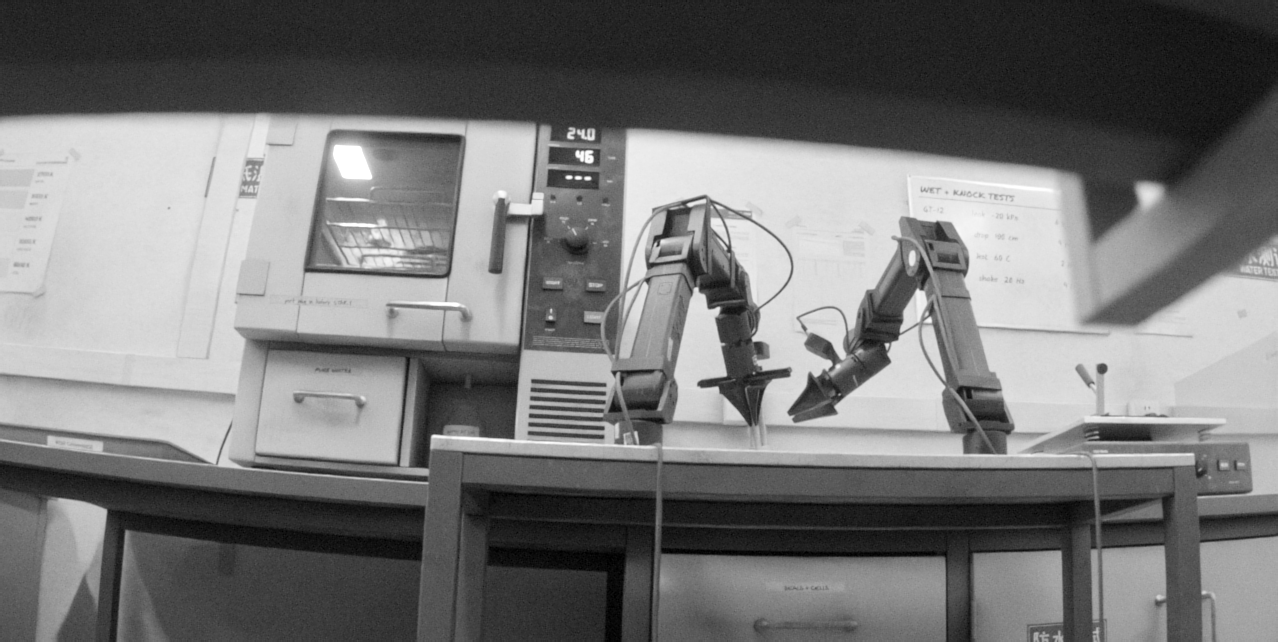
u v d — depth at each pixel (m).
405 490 1.372
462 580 1.241
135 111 0.229
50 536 1.982
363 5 0.218
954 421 1.218
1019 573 1.441
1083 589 1.275
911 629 1.407
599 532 1.427
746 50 0.221
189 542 2.019
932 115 0.226
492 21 0.219
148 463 1.346
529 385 1.492
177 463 1.351
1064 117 0.224
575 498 1.287
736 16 0.224
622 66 0.217
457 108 0.231
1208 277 0.253
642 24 0.221
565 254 1.568
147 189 2.290
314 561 2.036
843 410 2.225
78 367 2.098
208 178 2.313
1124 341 2.375
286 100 0.227
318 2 0.217
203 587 1.989
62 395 2.096
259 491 1.350
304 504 1.401
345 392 1.492
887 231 2.415
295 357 1.503
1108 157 0.238
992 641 1.402
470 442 1.010
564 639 2.030
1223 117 0.231
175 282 2.216
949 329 1.254
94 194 2.273
